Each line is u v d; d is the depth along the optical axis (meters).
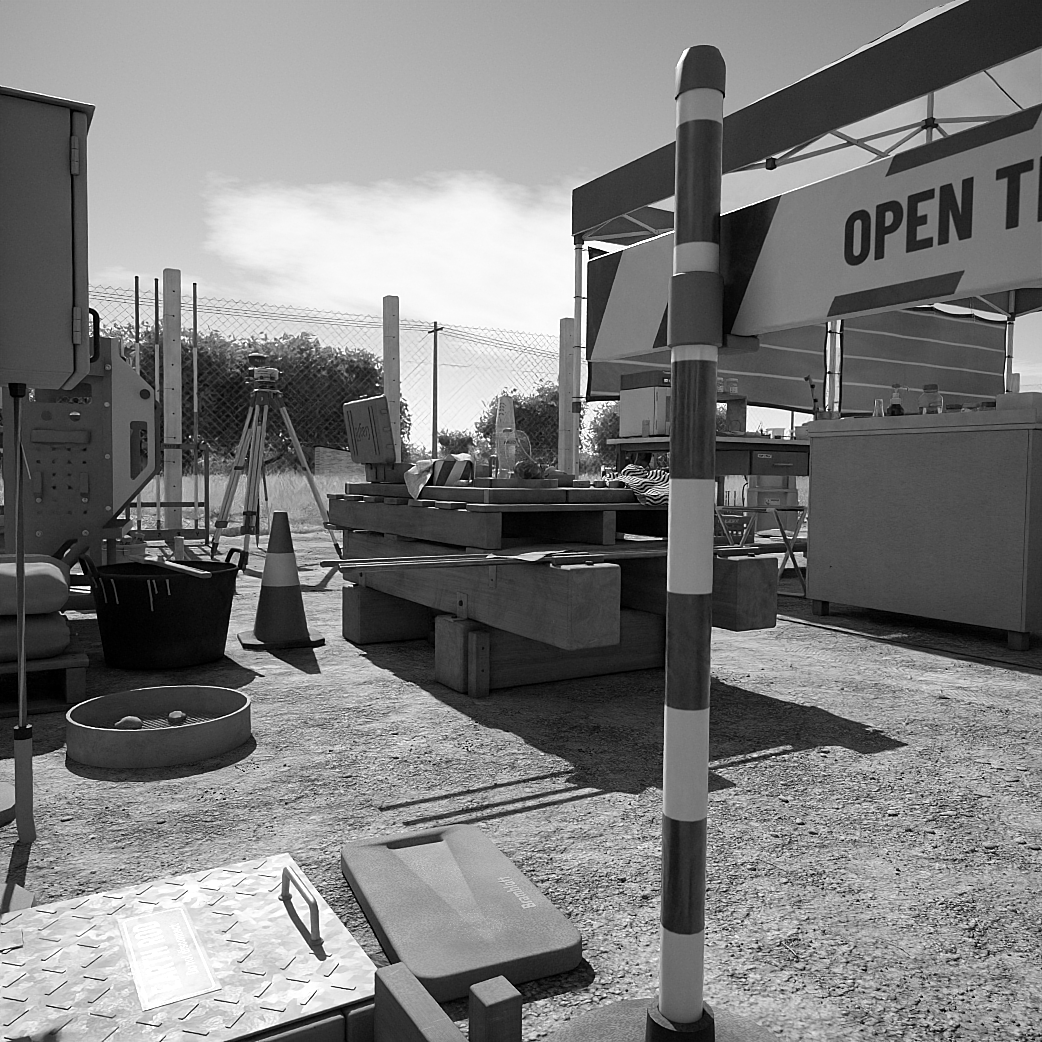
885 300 0.641
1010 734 2.030
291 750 1.852
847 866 1.330
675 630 0.769
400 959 1.011
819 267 0.691
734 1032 0.854
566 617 1.978
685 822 0.772
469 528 2.272
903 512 3.374
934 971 1.049
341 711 2.159
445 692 2.358
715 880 1.278
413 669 2.630
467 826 1.384
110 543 3.556
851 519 3.578
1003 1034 0.931
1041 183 0.545
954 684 2.516
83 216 1.211
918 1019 0.955
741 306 0.763
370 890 1.168
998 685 2.509
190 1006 0.861
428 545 2.602
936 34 3.161
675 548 0.768
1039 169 0.546
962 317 7.082
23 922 1.019
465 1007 0.967
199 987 0.894
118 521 3.559
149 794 1.591
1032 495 2.968
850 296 0.667
